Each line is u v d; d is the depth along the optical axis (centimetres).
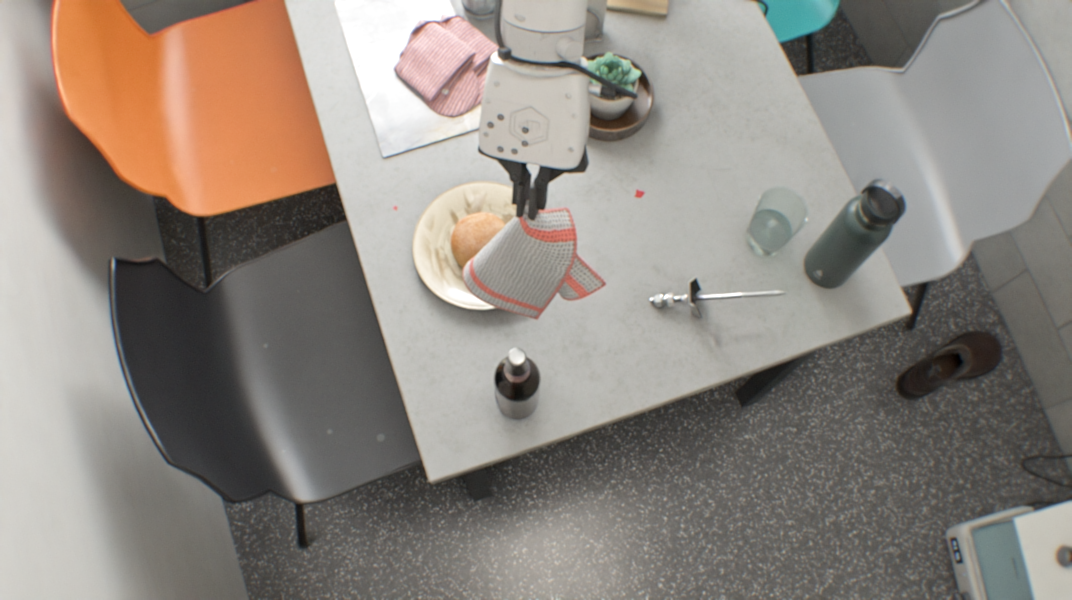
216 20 177.5
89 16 151.6
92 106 146.4
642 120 134.9
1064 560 156.4
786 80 140.8
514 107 82.8
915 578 188.9
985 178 155.3
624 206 134.4
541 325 129.1
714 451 198.0
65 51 142.0
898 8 206.6
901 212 106.9
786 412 200.4
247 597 188.5
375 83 140.7
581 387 126.4
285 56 176.4
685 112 139.0
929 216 164.6
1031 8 161.3
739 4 145.2
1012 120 145.8
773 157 136.7
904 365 203.2
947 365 200.5
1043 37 161.0
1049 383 194.6
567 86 80.4
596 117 138.4
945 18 153.8
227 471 137.7
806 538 192.1
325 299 161.2
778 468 196.7
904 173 168.3
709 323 129.0
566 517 194.2
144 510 146.7
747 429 199.4
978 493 194.1
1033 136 140.9
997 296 205.9
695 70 141.3
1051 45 159.5
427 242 131.4
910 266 160.8
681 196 134.8
